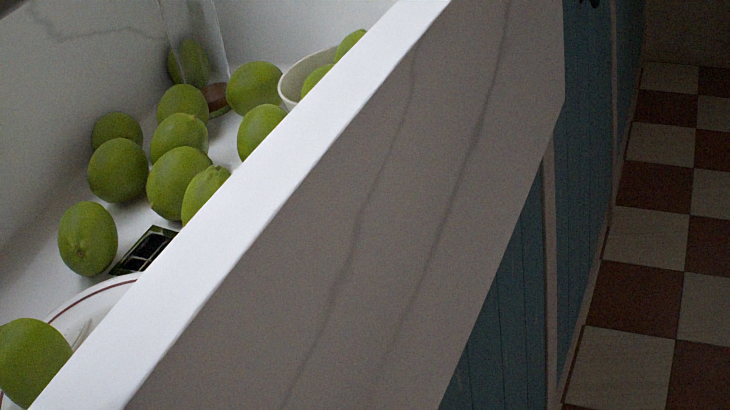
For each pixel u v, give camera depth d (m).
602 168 1.388
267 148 0.294
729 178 1.670
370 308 0.340
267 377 0.261
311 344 0.290
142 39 0.846
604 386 1.265
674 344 1.301
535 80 0.606
